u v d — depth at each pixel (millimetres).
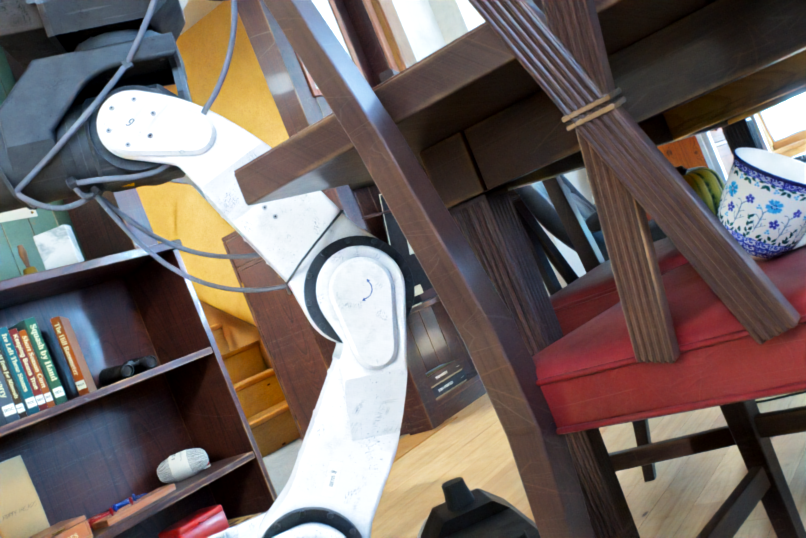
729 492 1527
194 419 2725
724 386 654
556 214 3315
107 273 2557
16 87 1057
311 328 3551
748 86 1647
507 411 768
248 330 5282
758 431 1056
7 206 1093
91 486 2448
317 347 3552
